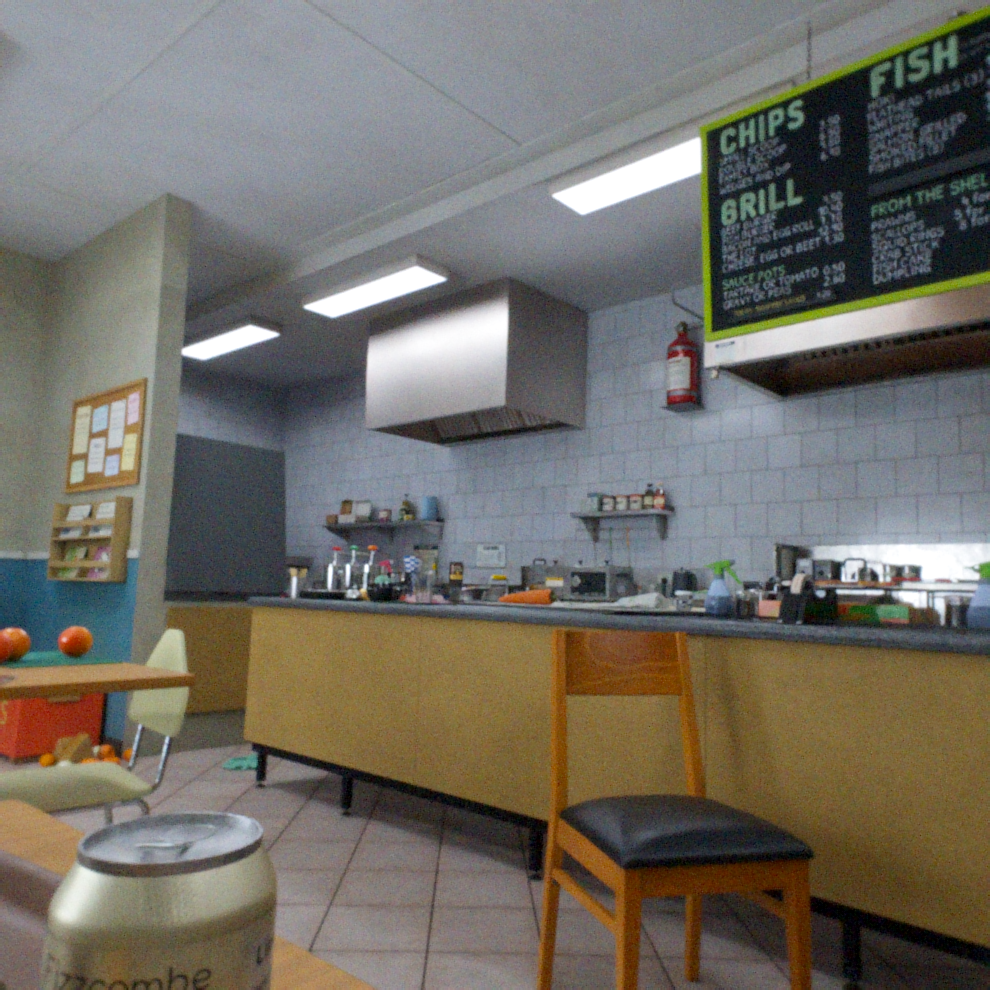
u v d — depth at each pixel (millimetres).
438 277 5192
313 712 3499
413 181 4414
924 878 1895
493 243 4847
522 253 4974
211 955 238
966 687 1874
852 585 4204
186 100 3773
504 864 2843
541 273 5272
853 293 2913
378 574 3919
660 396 5487
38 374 5640
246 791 3740
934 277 2742
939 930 1867
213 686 4663
